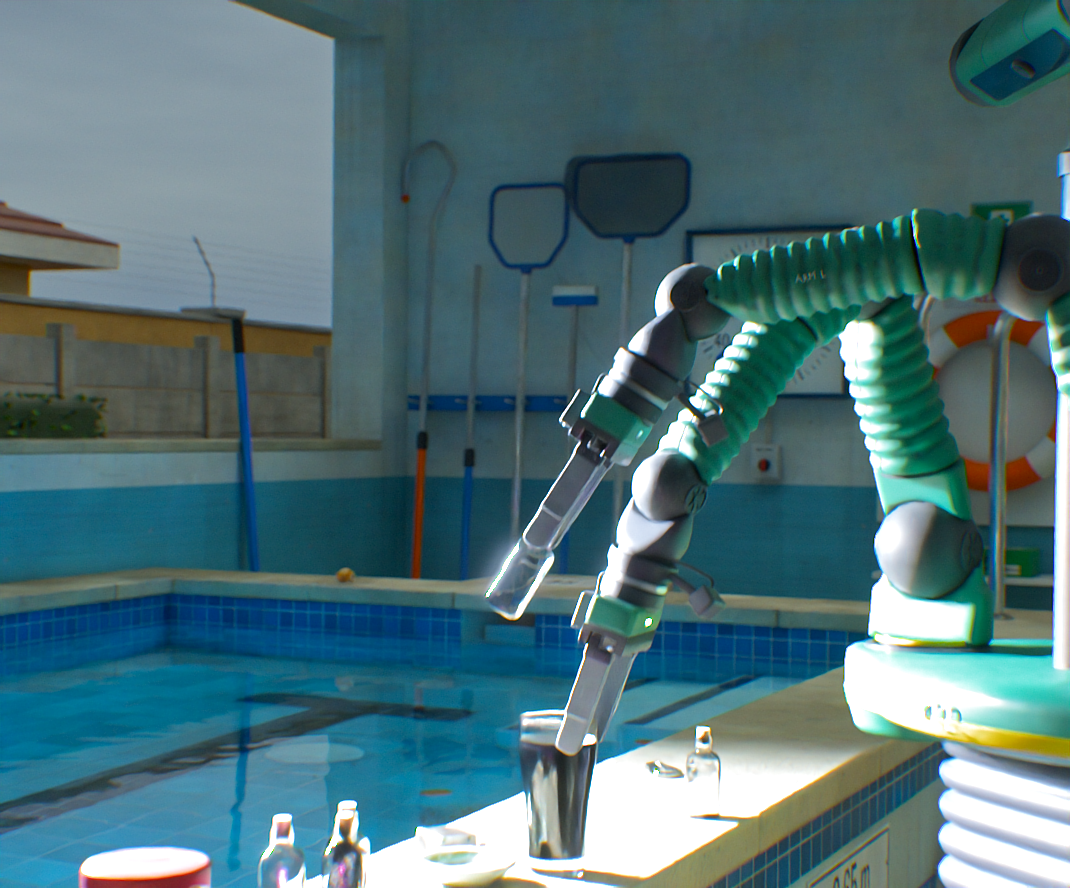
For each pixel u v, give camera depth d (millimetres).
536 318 7116
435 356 7293
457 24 7234
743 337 1891
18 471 5300
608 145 6987
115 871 1417
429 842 1930
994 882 1891
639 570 1842
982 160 6433
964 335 6344
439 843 1916
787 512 6727
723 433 1785
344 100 7209
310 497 6707
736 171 6787
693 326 1760
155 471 5875
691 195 6858
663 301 1766
